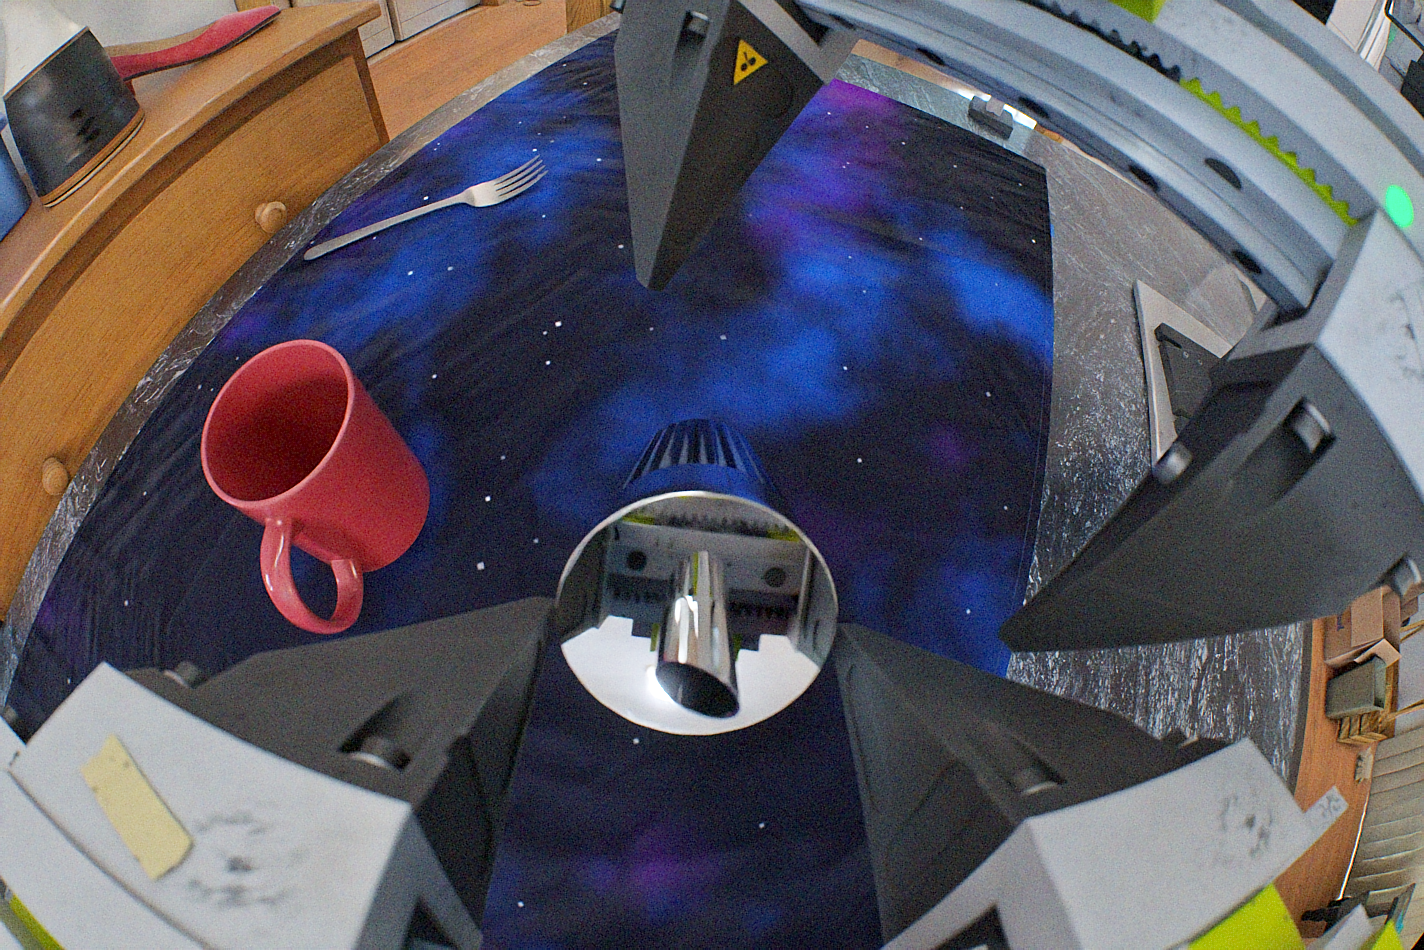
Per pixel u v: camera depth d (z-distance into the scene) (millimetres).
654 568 90
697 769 216
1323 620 955
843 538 278
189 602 222
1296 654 231
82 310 251
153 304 323
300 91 371
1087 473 310
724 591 90
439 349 323
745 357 334
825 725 228
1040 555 279
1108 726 51
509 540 266
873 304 367
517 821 195
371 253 365
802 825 202
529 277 358
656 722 94
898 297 373
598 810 202
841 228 407
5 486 200
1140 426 335
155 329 334
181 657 205
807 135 481
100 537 228
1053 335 371
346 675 54
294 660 53
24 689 151
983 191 466
